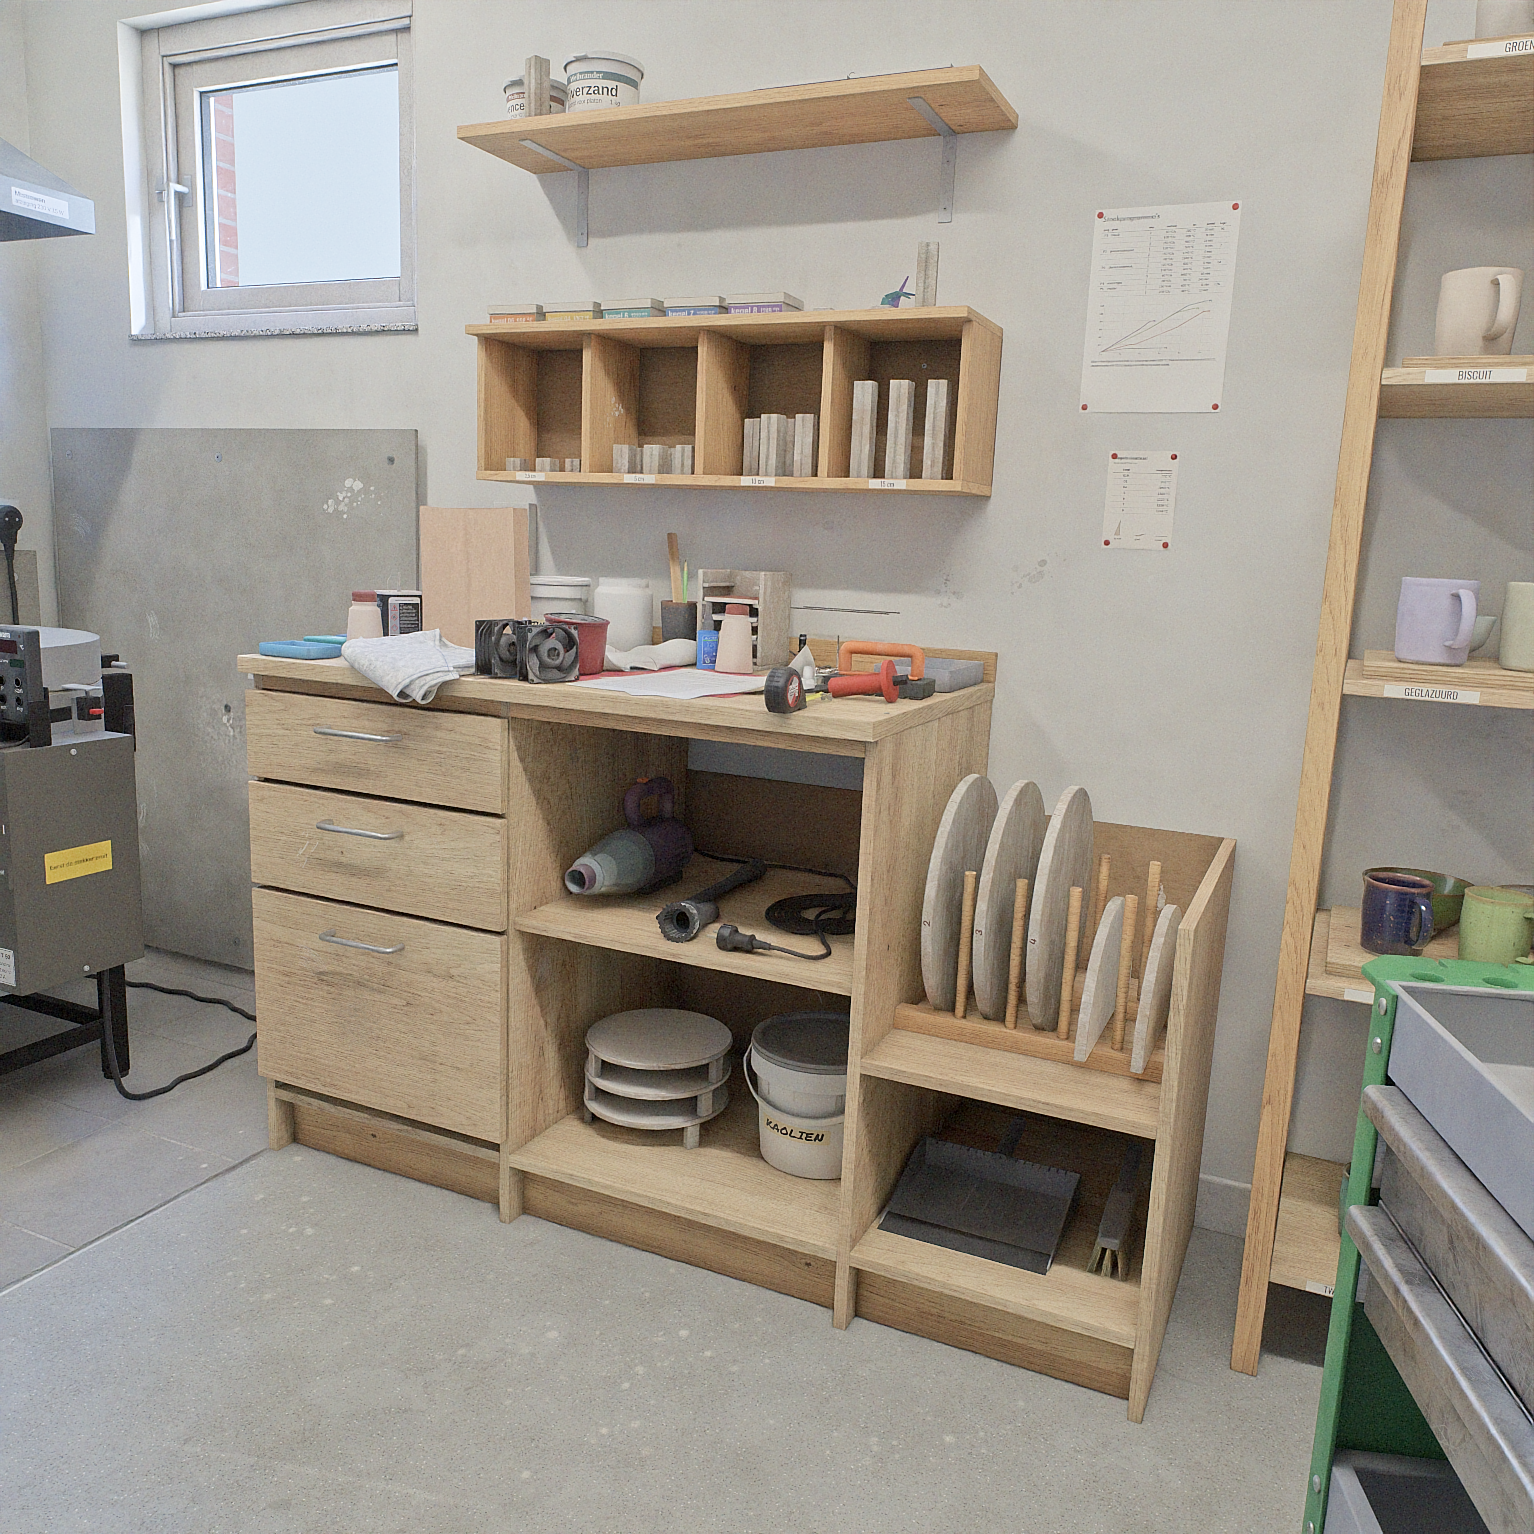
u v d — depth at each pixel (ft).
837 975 5.611
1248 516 6.198
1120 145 6.193
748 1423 5.127
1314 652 6.164
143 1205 6.550
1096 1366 5.403
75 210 7.844
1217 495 6.243
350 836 6.487
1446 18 5.560
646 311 6.832
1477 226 5.625
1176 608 6.403
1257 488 6.162
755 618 6.890
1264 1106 5.364
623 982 7.308
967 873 5.657
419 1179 6.911
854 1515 4.666
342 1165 7.043
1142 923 6.673
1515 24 4.674
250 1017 9.009
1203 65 5.988
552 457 7.798
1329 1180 6.260
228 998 9.412
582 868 6.250
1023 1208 6.116
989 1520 4.670
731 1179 6.297
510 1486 4.736
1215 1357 5.679
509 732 6.047
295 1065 6.905
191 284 9.219
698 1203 6.057
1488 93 4.821
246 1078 8.083
